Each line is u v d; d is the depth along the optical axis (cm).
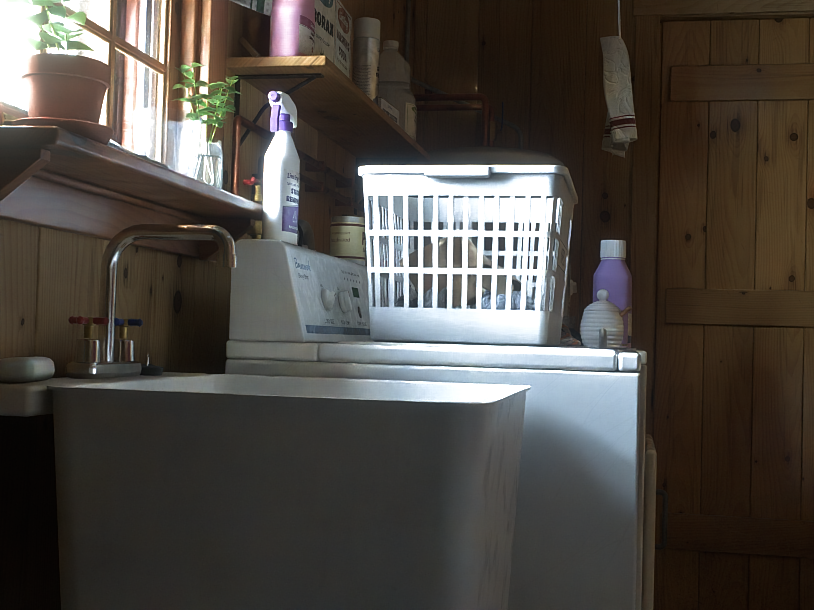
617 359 168.0
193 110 197.9
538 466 169.1
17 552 143.1
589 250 376.2
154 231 149.9
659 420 372.6
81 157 131.4
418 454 115.7
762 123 369.3
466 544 116.5
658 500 371.7
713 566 367.5
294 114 193.8
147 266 179.6
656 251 377.3
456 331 187.5
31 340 145.2
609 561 166.5
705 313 369.1
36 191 142.4
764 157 368.8
